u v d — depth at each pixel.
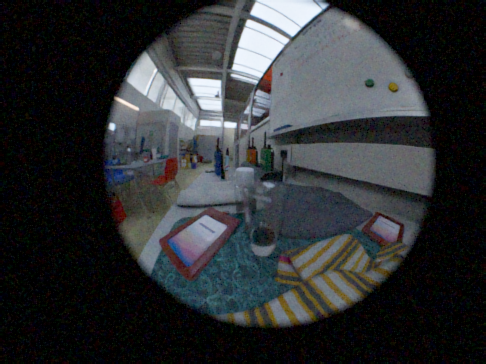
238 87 4.871
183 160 2.901
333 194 0.196
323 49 0.176
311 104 0.319
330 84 0.221
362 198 0.189
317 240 0.082
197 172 2.734
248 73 3.572
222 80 3.593
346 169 0.205
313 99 0.306
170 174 0.740
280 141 0.644
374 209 0.105
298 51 0.303
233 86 4.689
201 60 1.952
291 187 0.244
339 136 0.277
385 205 0.111
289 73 0.414
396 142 0.093
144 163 0.490
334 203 0.164
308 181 0.420
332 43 0.126
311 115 0.328
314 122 0.262
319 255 0.050
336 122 0.200
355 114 0.142
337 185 0.284
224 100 6.092
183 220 0.084
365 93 0.126
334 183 0.297
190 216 0.101
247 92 5.676
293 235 0.093
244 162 0.529
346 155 0.205
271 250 0.066
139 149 1.032
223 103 6.393
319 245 0.061
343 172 0.215
